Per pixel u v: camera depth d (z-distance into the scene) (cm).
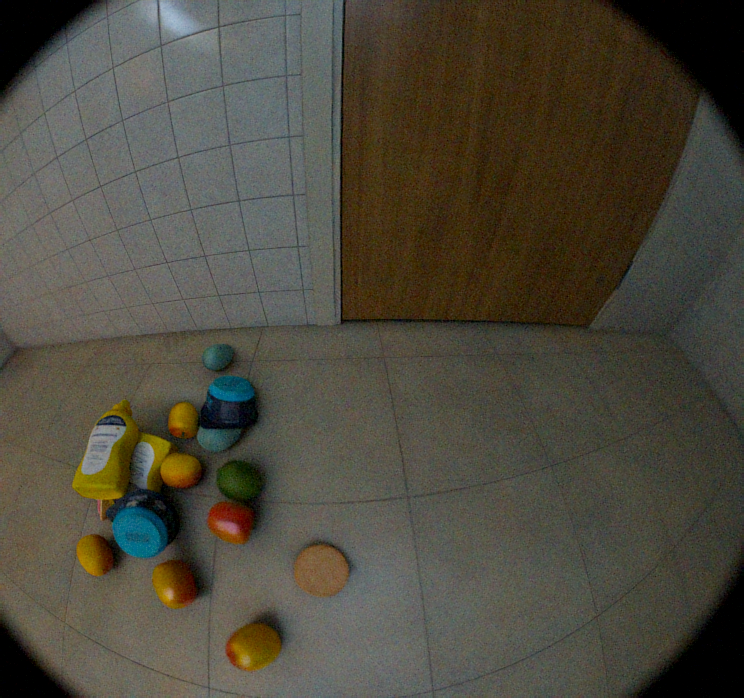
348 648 18.5
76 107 14.0
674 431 36.5
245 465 31.9
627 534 23.4
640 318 64.8
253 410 39.7
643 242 40.5
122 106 18.3
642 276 49.5
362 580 25.4
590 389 48.8
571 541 25.7
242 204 38.0
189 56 16.1
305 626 20.4
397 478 36.2
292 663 16.5
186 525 28.1
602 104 19.1
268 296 54.4
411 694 13.4
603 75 14.4
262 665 13.5
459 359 55.0
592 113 21.3
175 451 34.4
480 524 30.3
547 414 44.1
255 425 41.8
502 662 14.8
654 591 13.6
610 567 20.4
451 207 41.1
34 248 29.7
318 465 37.4
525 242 46.0
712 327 45.4
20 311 40.7
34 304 41.0
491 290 56.5
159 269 44.8
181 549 25.3
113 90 15.3
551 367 54.1
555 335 64.0
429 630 20.0
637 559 19.4
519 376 51.7
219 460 36.5
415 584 24.8
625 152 24.8
